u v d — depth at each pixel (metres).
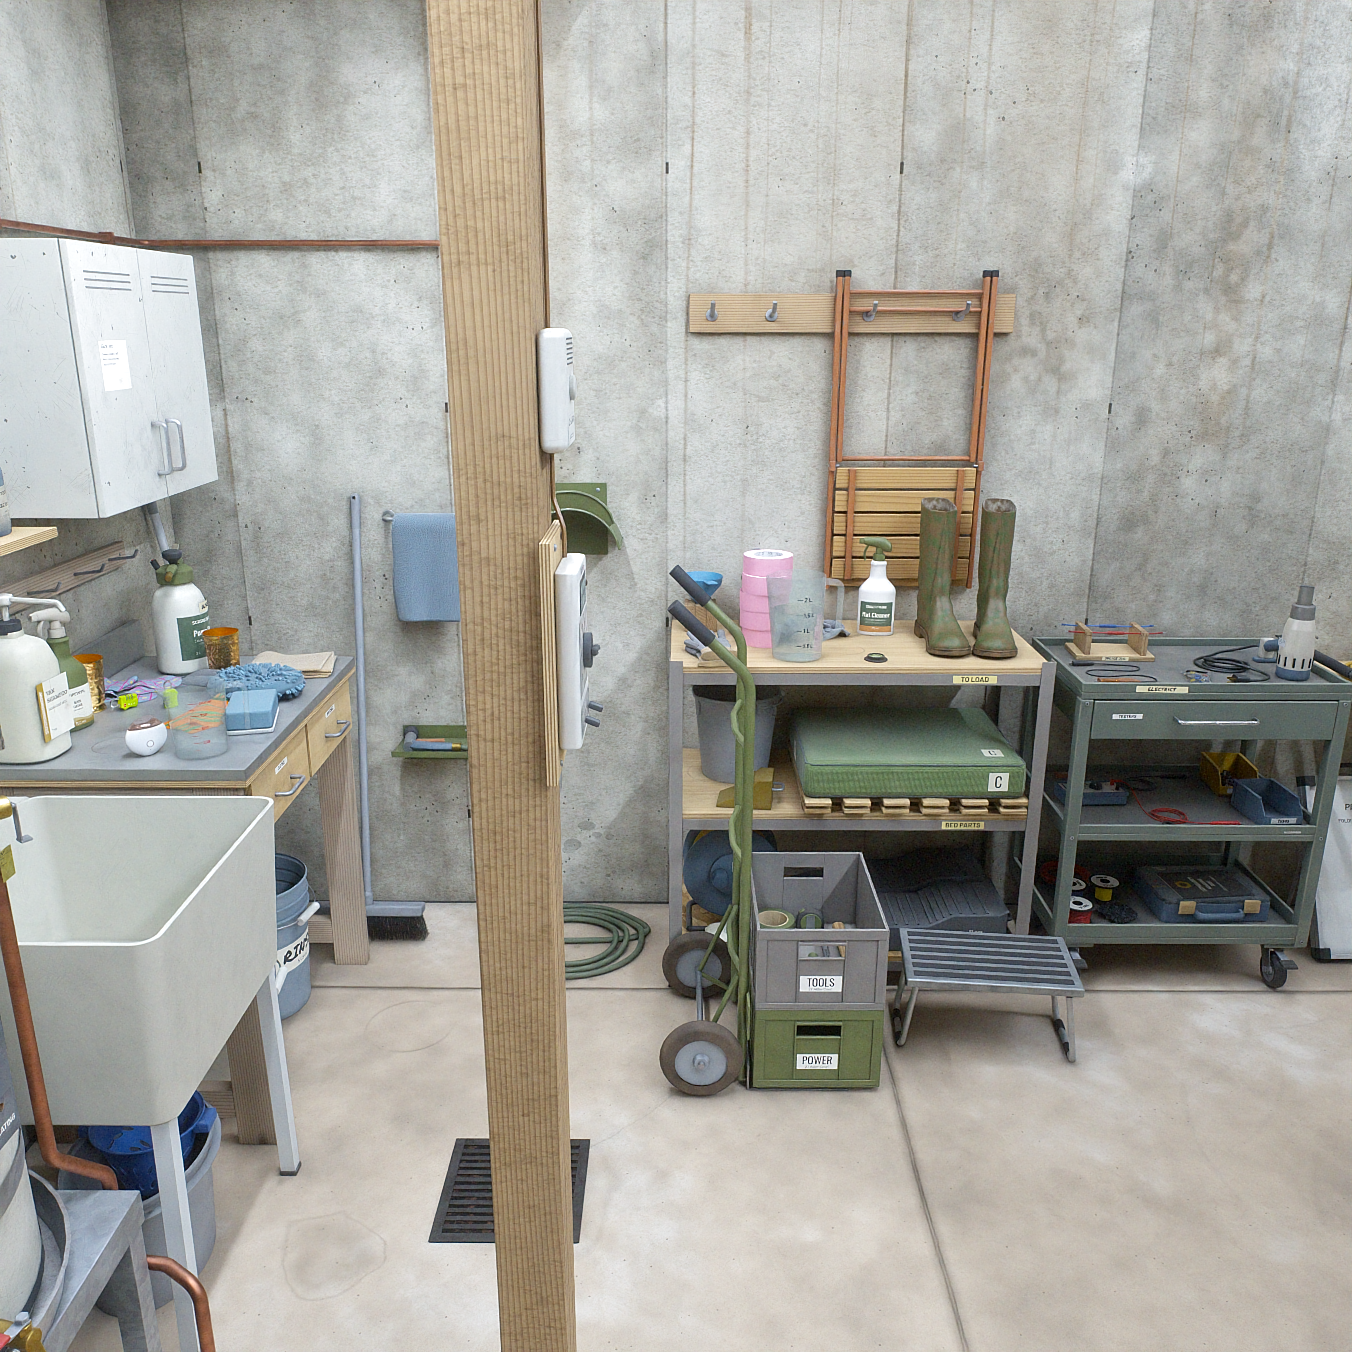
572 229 3.023
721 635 3.039
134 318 2.470
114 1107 1.810
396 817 3.526
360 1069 2.797
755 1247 2.261
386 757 3.468
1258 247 3.027
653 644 3.358
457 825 3.533
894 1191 2.407
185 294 2.724
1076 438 3.176
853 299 3.051
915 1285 2.172
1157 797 3.219
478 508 1.187
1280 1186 2.422
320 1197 2.388
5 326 2.240
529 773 1.274
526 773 1.275
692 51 2.897
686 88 2.922
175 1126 1.863
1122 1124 2.609
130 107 2.943
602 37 2.889
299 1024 2.975
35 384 2.273
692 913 3.333
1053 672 2.870
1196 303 3.069
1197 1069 2.801
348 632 3.353
